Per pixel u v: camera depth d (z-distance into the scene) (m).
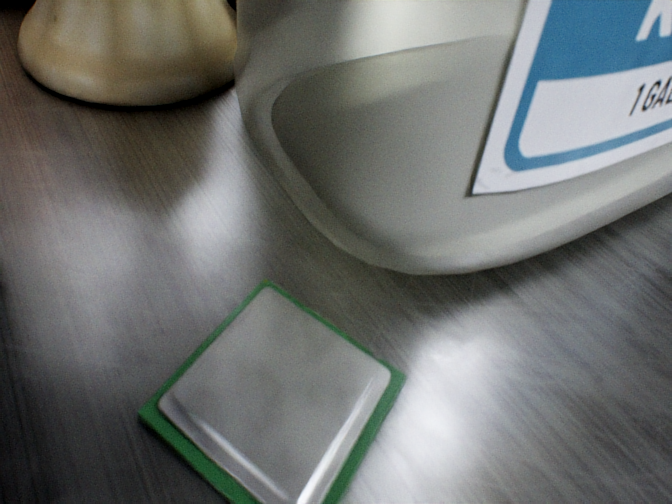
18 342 0.099
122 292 0.110
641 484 0.095
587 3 0.089
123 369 0.097
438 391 0.103
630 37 0.098
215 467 0.085
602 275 0.133
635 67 0.104
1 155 0.136
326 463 0.087
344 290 0.118
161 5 0.158
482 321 0.117
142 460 0.086
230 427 0.087
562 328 0.119
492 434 0.098
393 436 0.095
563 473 0.094
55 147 0.141
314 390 0.094
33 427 0.088
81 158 0.139
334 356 0.099
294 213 0.135
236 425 0.087
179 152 0.146
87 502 0.081
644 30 0.099
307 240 0.128
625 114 0.112
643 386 0.110
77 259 0.115
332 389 0.094
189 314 0.108
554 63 0.094
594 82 0.101
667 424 0.104
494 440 0.097
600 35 0.094
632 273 0.135
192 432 0.087
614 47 0.097
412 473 0.091
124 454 0.087
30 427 0.088
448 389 0.104
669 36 0.104
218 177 0.141
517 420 0.101
